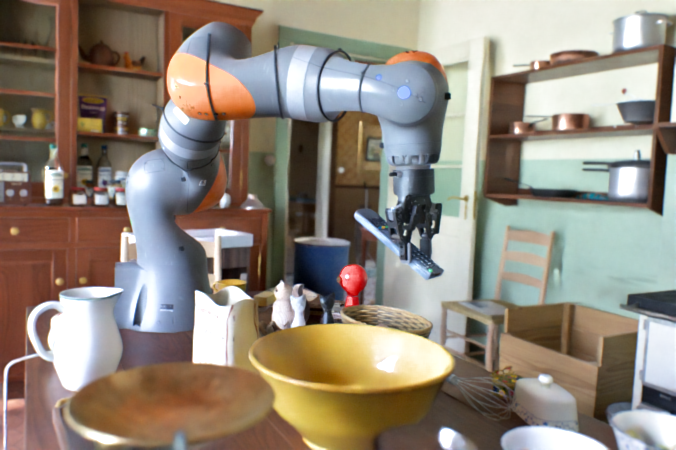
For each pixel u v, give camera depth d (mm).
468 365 1197
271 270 3829
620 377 2433
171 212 1382
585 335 2932
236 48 1070
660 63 2359
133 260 2546
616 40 2565
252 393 578
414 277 3977
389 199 4230
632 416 794
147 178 1340
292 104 1013
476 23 3703
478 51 3440
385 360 949
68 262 2798
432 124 963
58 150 2933
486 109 3618
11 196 2696
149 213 1349
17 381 2992
